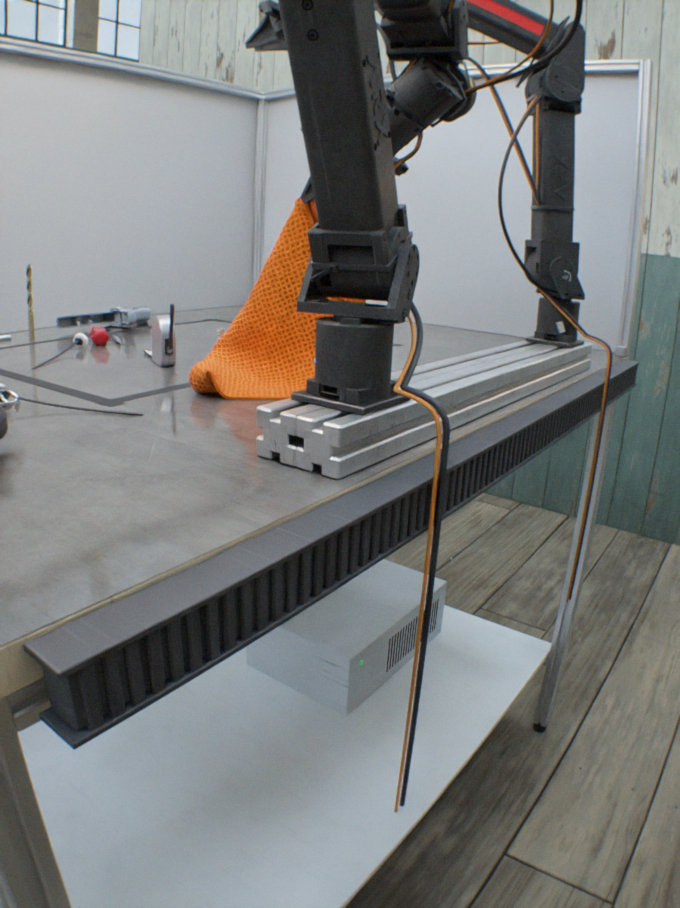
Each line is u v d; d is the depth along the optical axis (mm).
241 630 343
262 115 1486
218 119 1406
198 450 514
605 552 2308
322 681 1150
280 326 726
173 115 1303
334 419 465
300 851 843
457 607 1935
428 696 1197
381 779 989
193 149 1374
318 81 389
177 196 1376
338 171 433
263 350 743
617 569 2180
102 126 1174
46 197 1123
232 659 1287
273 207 1560
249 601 341
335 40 364
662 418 2304
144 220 1323
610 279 1129
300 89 397
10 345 997
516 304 1255
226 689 1194
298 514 411
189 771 983
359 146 413
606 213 1100
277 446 489
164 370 813
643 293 2233
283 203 1538
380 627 1194
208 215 1463
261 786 963
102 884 757
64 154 1126
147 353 929
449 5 501
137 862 800
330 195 449
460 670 1277
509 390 699
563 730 1406
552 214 834
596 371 956
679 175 2035
